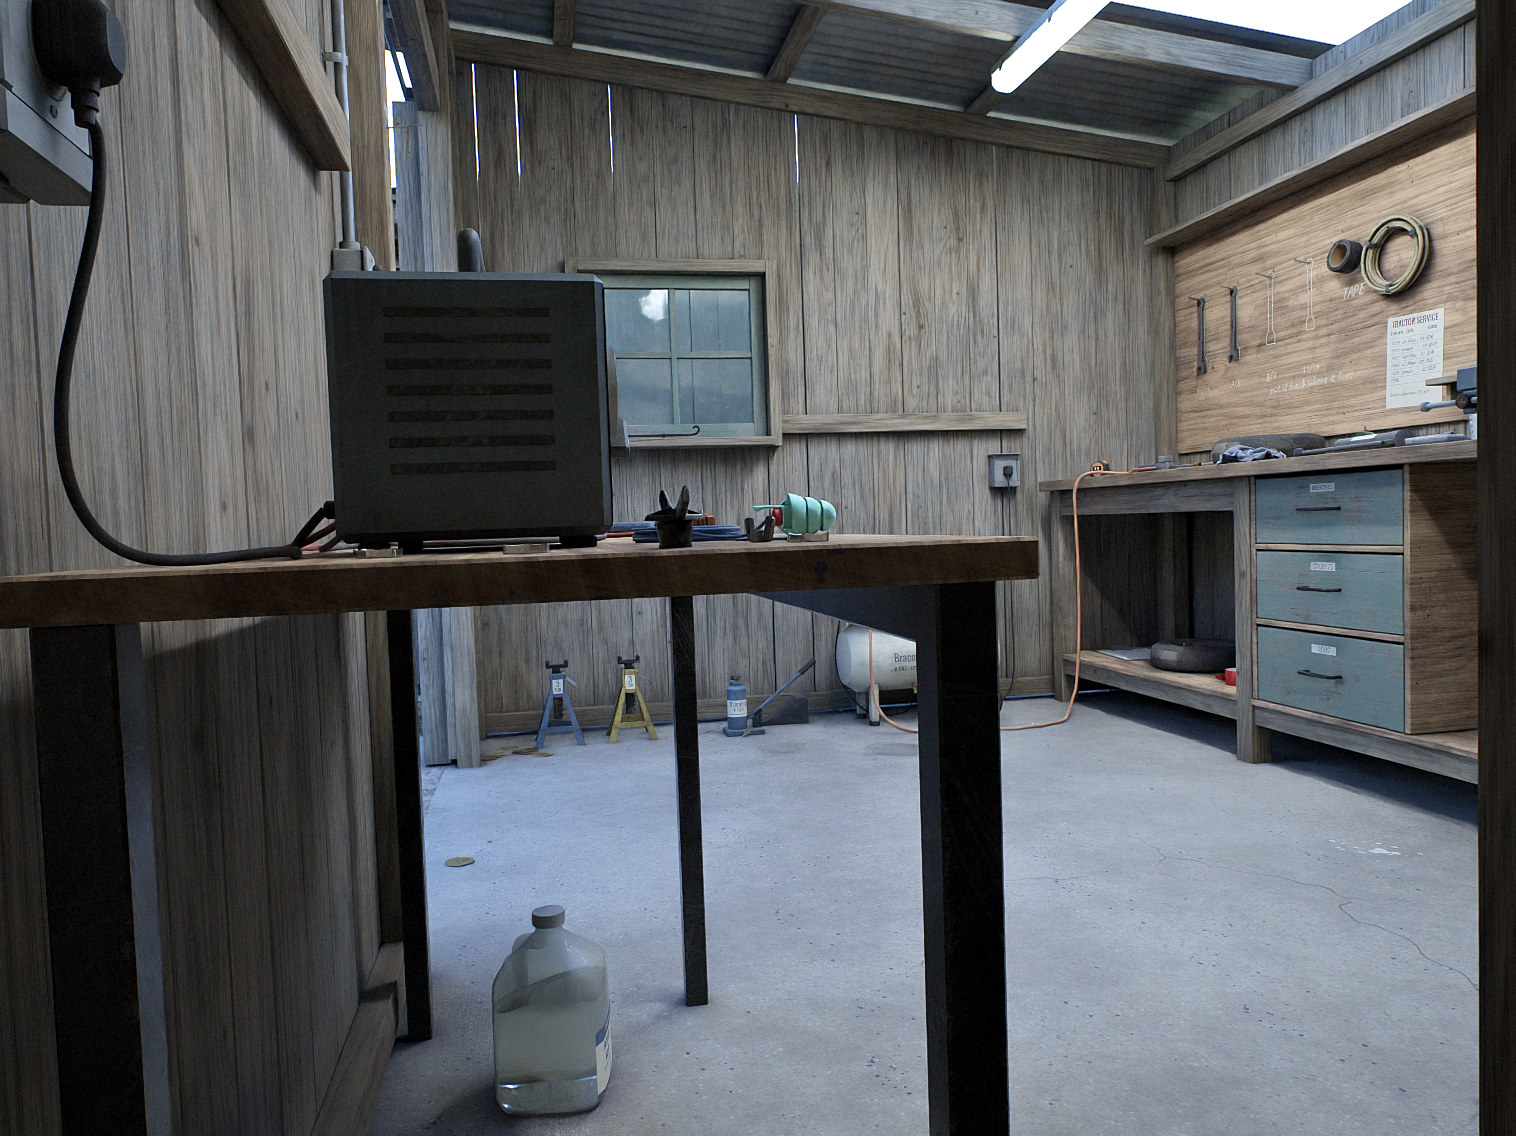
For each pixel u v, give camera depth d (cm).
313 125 135.0
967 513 433.9
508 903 218.8
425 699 348.2
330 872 138.6
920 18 333.4
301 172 140.0
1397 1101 135.3
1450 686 259.0
